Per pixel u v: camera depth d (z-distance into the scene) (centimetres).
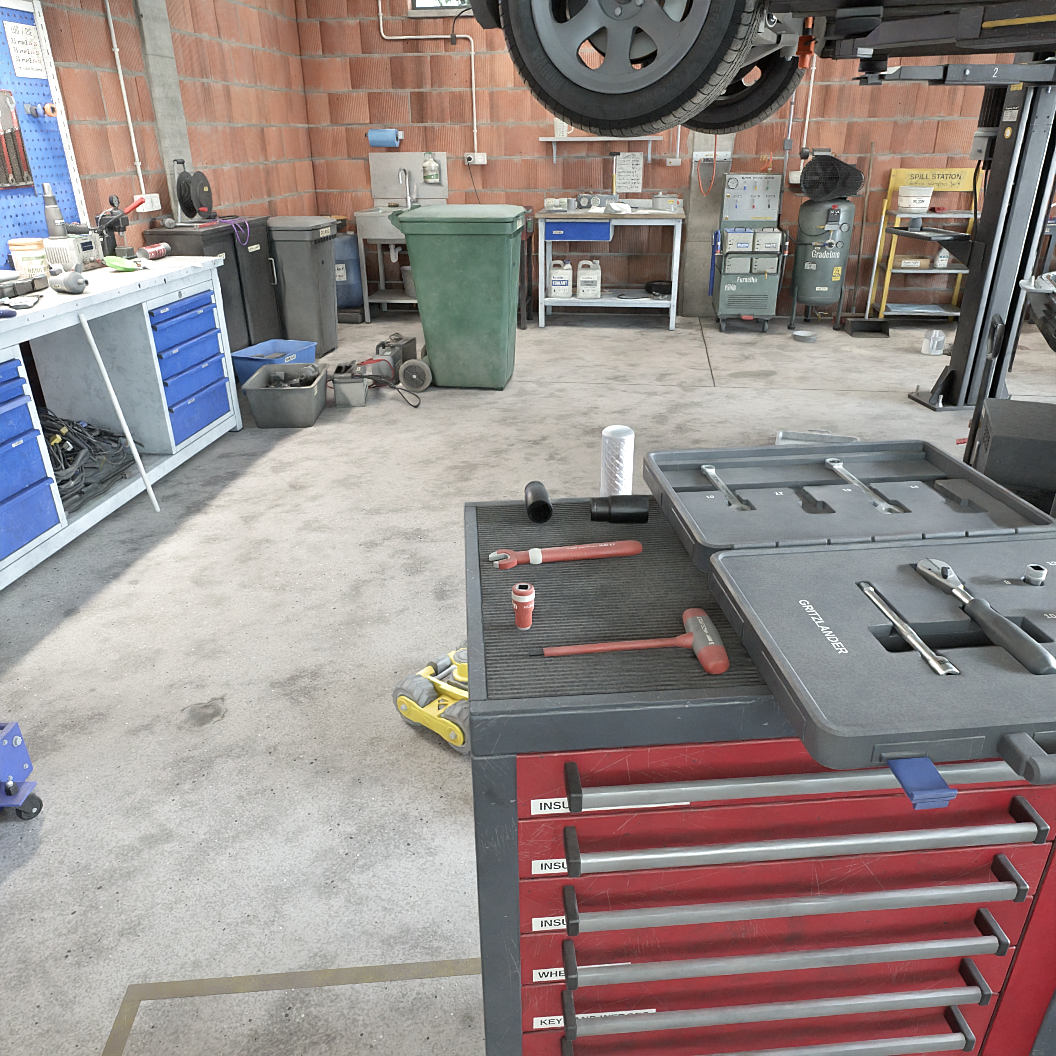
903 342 620.8
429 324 497.5
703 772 77.5
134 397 377.1
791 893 85.5
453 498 363.4
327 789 202.6
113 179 445.6
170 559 313.5
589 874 82.3
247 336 532.3
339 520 343.8
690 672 77.5
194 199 482.9
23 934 166.5
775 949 89.0
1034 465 311.8
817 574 86.5
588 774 76.5
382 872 179.7
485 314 490.0
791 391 507.2
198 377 405.9
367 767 209.5
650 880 83.1
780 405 481.6
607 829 79.6
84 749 216.7
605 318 710.9
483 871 80.4
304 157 688.0
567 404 487.3
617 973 82.6
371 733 221.4
